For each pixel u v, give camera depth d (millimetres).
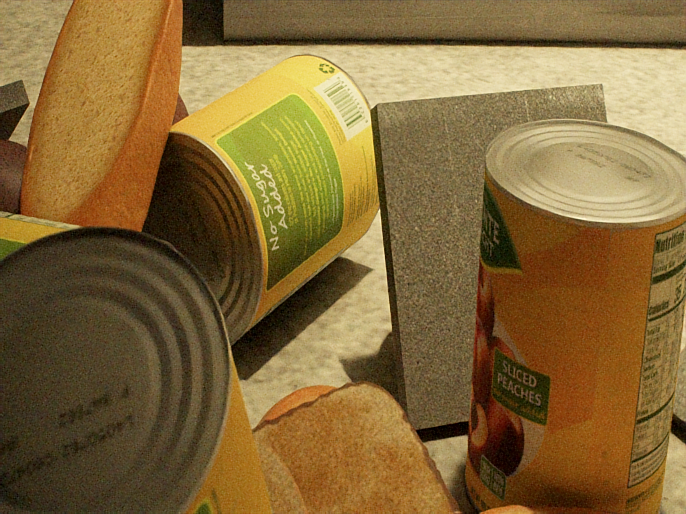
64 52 578
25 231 482
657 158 480
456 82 848
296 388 561
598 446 463
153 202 573
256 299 558
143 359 296
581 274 443
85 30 578
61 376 296
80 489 281
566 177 463
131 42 562
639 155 482
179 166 560
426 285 537
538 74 865
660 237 442
